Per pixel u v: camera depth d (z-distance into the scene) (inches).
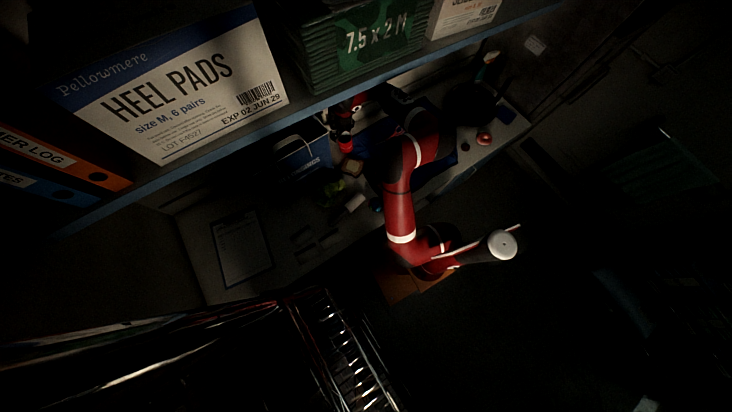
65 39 11.80
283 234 37.90
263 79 18.38
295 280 35.39
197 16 12.86
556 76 41.82
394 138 21.20
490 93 48.98
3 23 12.90
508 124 49.47
